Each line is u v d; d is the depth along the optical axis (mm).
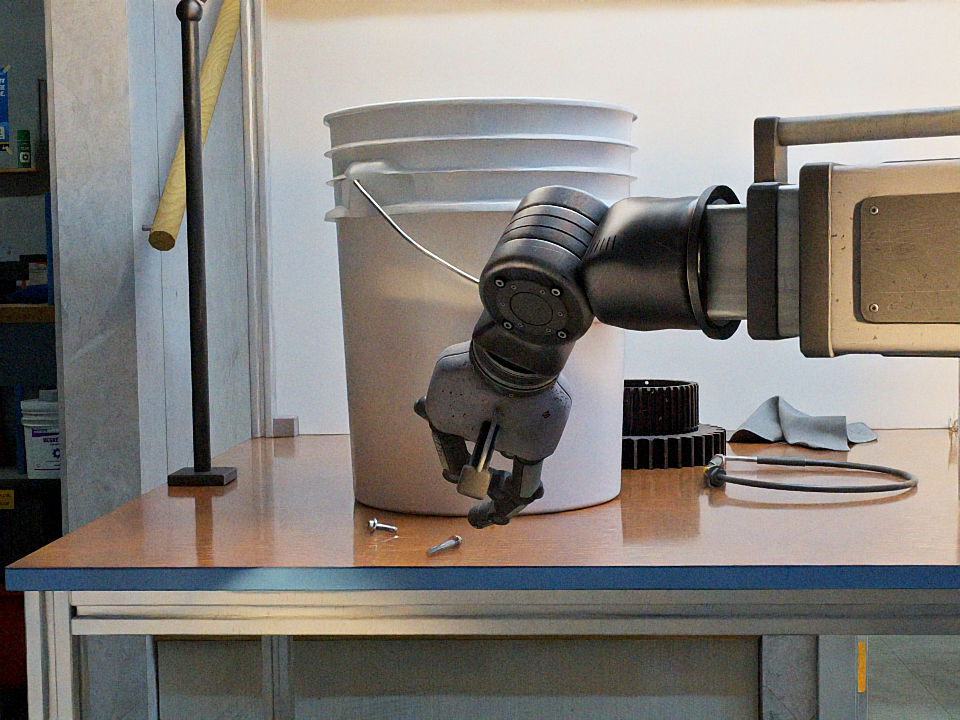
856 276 673
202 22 2789
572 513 1253
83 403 2331
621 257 744
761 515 1226
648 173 1856
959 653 3450
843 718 2303
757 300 705
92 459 2336
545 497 1248
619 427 1325
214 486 1450
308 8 1872
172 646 2399
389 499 1273
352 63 1873
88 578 1055
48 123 2307
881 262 665
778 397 1767
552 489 1251
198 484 1452
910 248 658
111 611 1074
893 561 1027
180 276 2597
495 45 1859
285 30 1876
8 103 7357
